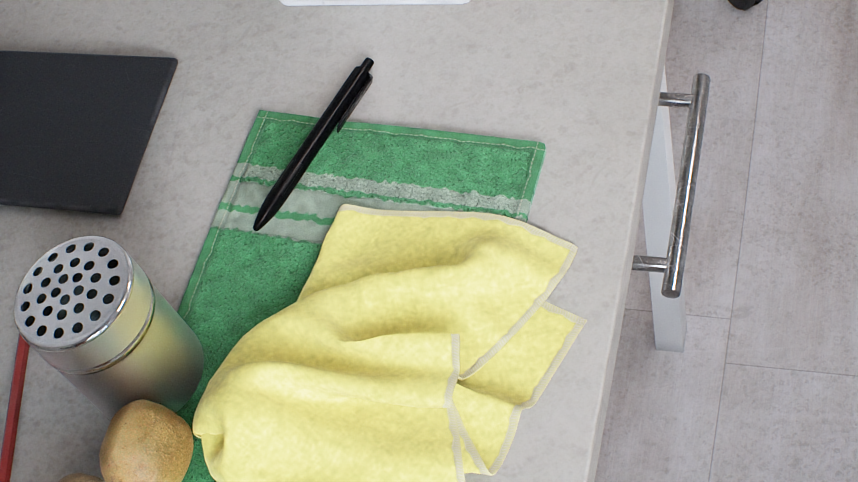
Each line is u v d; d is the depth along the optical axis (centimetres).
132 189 91.6
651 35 90.6
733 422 156.6
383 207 86.9
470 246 83.4
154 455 76.2
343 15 96.0
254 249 87.0
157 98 93.6
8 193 91.8
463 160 87.7
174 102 94.7
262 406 78.1
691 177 94.6
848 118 174.1
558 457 77.1
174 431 77.5
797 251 166.0
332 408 79.5
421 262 84.1
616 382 161.7
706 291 165.5
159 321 78.3
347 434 78.1
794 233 167.3
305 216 87.6
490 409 77.9
